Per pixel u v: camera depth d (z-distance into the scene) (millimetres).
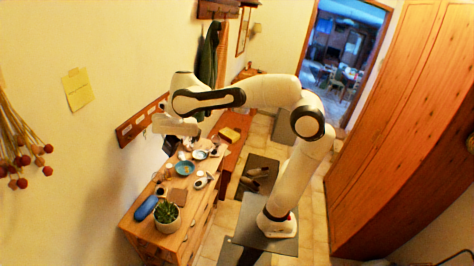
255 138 2911
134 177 883
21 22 245
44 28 303
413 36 1020
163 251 932
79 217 549
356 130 1752
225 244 1523
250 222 957
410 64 1042
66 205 486
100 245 678
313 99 562
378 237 1231
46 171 332
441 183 845
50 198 422
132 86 711
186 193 980
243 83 579
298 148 666
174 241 770
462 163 739
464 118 628
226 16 1494
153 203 870
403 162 978
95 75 512
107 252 732
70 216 506
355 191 1470
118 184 763
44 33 308
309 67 7924
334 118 3996
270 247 852
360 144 1607
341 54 9156
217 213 1785
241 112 2724
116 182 746
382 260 1252
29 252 340
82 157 536
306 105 528
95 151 592
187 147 1254
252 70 3008
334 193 1866
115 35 537
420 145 860
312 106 522
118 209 789
